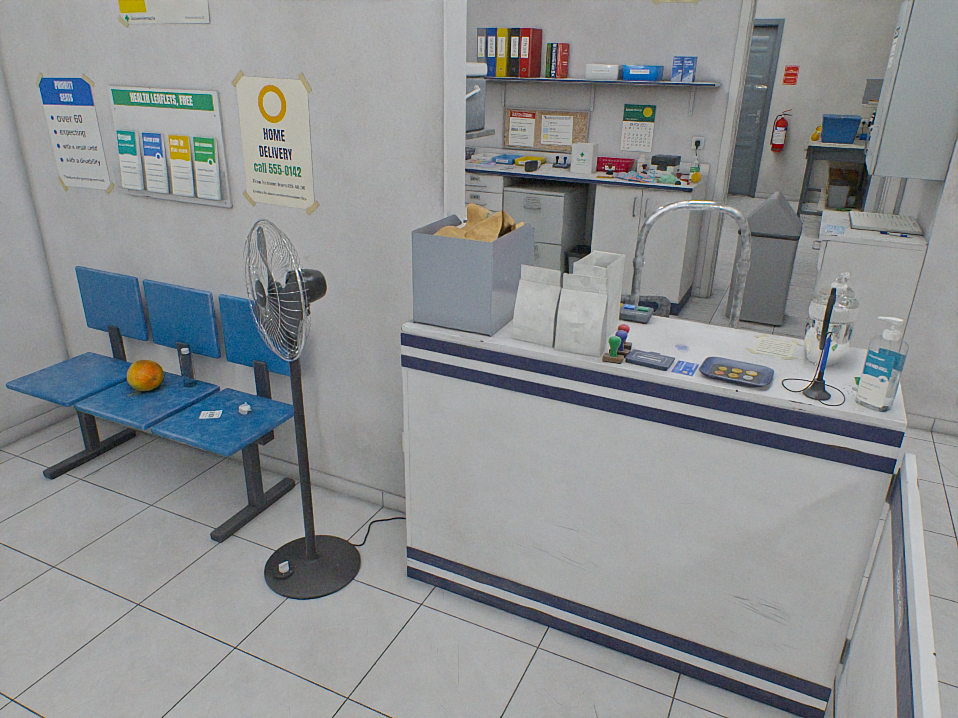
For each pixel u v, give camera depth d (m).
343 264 2.472
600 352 1.872
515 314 1.951
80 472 2.981
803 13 8.487
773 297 4.730
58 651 2.094
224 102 2.452
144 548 2.532
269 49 2.299
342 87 2.231
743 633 1.920
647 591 2.010
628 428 1.856
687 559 1.916
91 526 2.644
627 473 1.904
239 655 2.090
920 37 2.984
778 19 8.607
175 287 2.763
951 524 2.758
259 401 2.704
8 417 3.163
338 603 2.295
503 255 1.963
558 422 1.943
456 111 2.145
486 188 5.201
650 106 5.057
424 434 2.168
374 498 2.797
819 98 8.715
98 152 2.802
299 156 2.389
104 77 2.654
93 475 2.961
